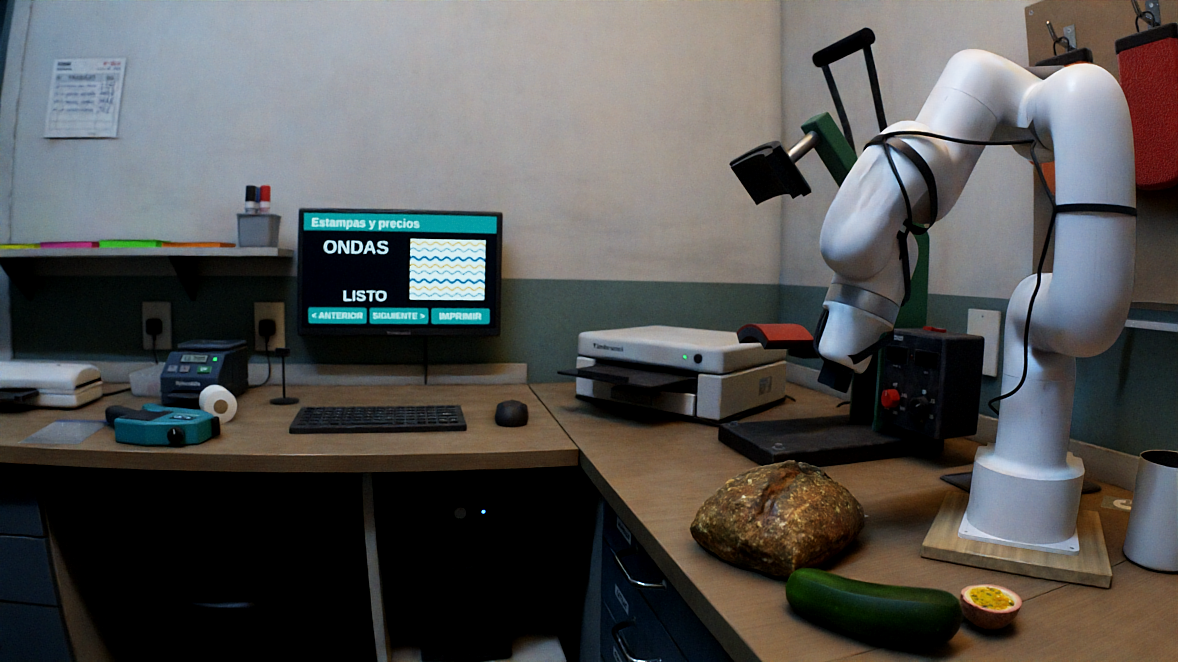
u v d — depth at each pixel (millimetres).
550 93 1558
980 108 573
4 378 959
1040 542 555
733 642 479
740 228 1721
